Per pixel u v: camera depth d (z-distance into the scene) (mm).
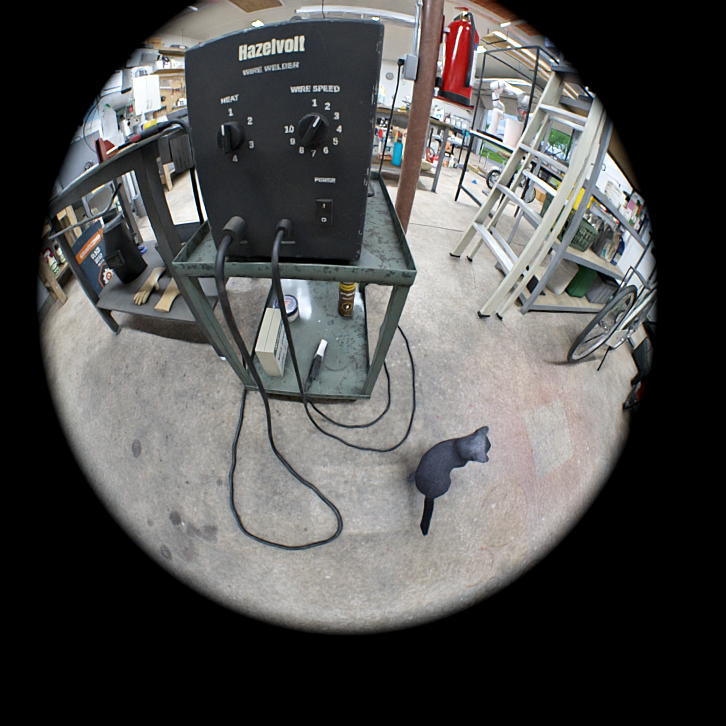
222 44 126
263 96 187
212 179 253
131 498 347
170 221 462
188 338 925
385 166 2332
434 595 276
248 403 770
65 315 795
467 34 379
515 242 1906
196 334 948
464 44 417
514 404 792
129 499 339
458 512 510
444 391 857
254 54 146
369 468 648
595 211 2195
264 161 245
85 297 970
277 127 216
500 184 1064
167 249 481
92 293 634
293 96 191
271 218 304
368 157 247
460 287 1317
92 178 276
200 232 398
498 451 654
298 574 356
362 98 195
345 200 288
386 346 479
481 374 910
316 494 574
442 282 1334
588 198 584
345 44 148
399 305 389
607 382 768
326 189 277
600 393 727
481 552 369
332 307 960
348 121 215
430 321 1116
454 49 453
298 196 283
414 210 2029
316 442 703
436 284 1316
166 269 879
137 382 707
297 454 665
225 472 572
